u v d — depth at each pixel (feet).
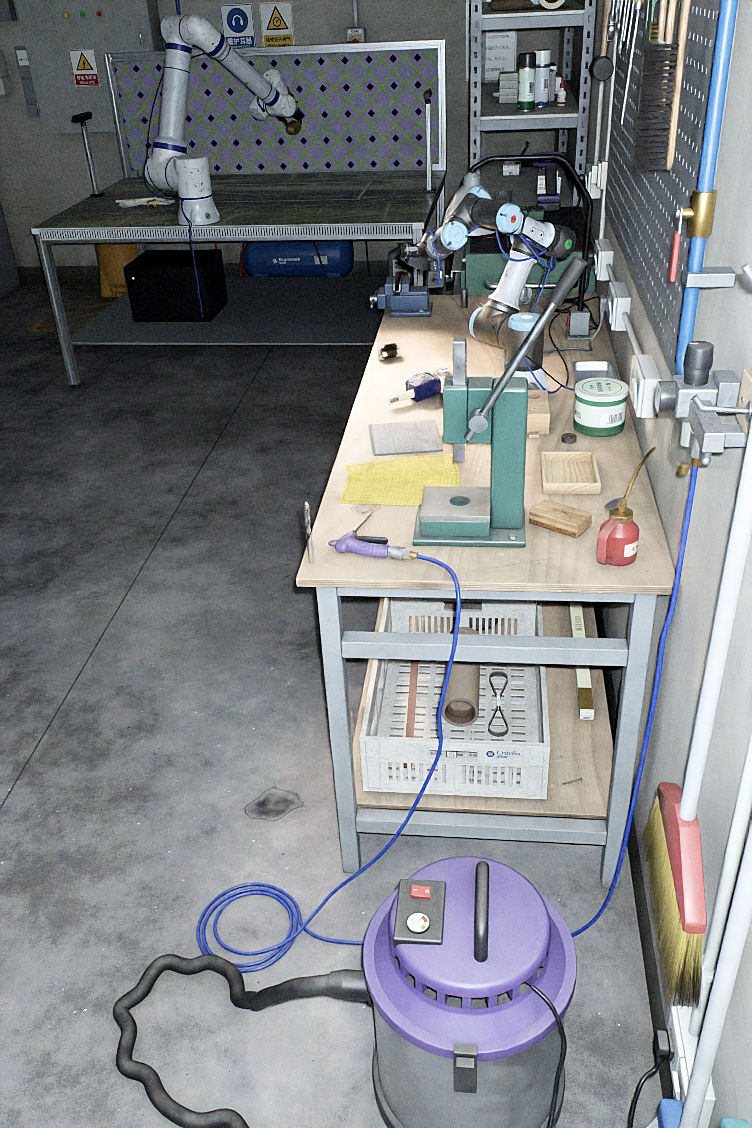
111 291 21.109
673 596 4.875
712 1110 4.637
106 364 17.583
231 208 15.759
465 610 8.668
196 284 15.041
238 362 17.350
